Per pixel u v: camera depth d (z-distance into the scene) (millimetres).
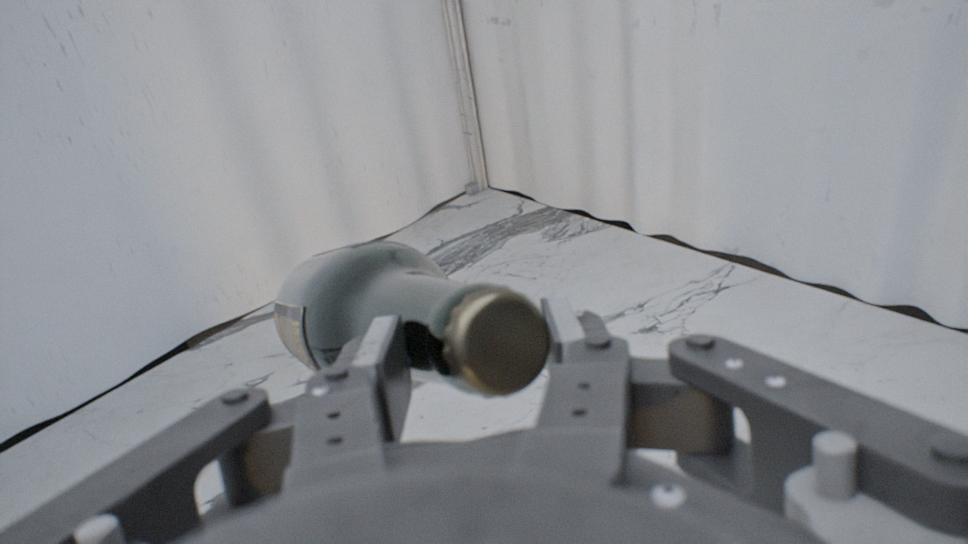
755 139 825
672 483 85
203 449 112
